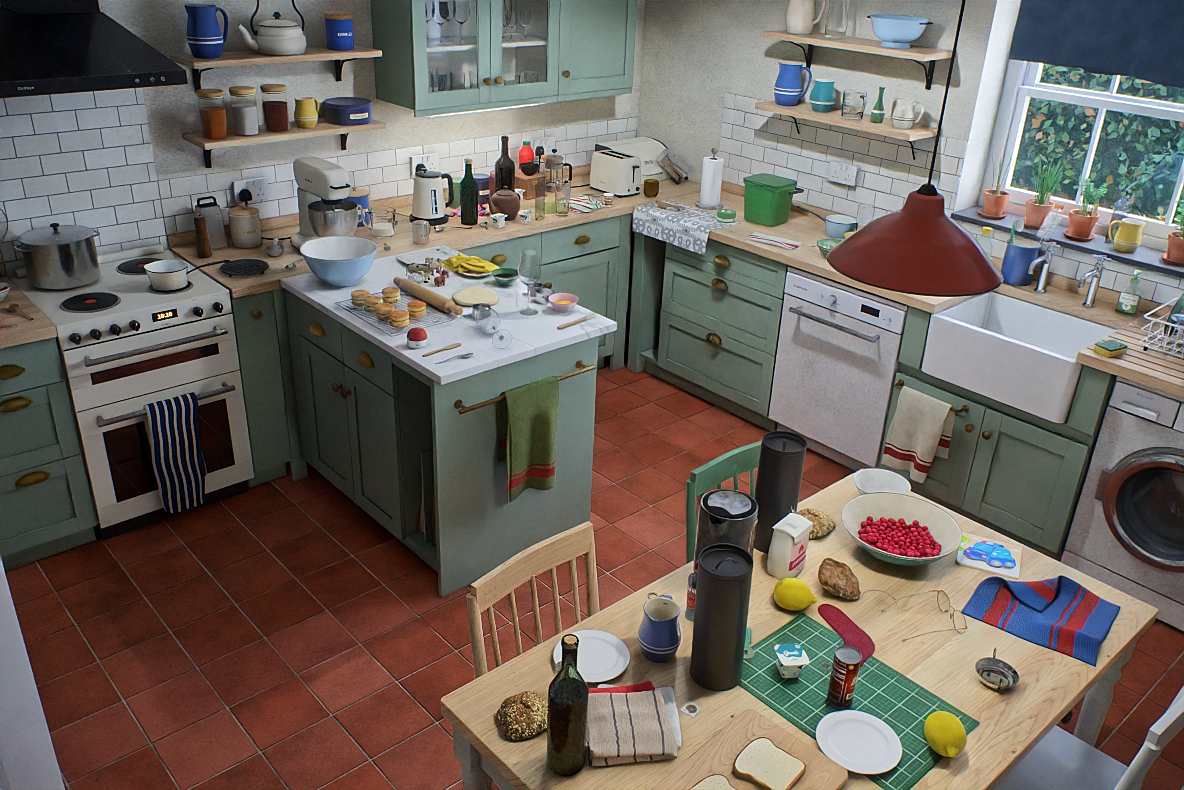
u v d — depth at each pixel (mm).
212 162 4063
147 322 3502
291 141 4260
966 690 2094
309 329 3745
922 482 3987
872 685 2092
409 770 2812
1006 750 1945
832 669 2014
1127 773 1912
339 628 3346
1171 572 3462
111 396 3503
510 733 1913
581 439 3723
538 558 2323
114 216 3869
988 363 3706
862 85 4481
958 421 3904
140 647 3223
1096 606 2367
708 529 2263
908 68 4293
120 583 3515
